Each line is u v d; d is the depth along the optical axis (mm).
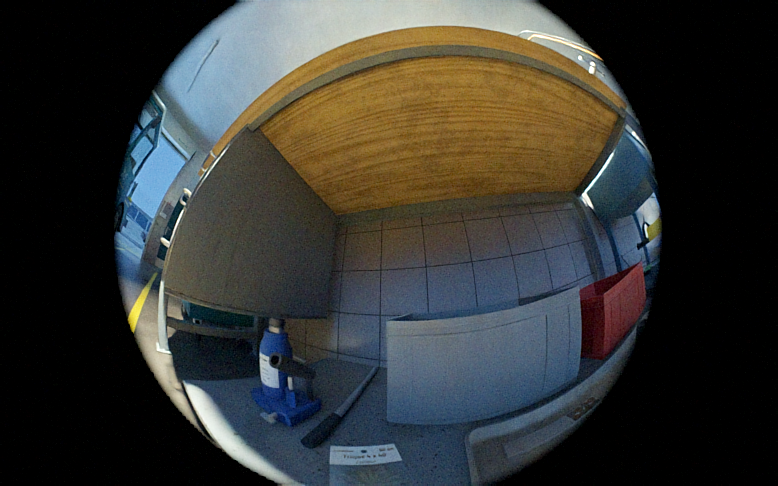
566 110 178
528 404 88
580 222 468
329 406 184
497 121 312
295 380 259
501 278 537
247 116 267
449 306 555
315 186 583
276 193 410
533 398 92
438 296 585
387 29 1020
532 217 594
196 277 153
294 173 490
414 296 610
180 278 115
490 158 437
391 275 675
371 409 194
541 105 214
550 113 220
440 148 430
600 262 284
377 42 171
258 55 910
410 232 743
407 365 205
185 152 1436
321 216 645
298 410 125
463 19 670
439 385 173
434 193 626
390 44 176
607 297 94
